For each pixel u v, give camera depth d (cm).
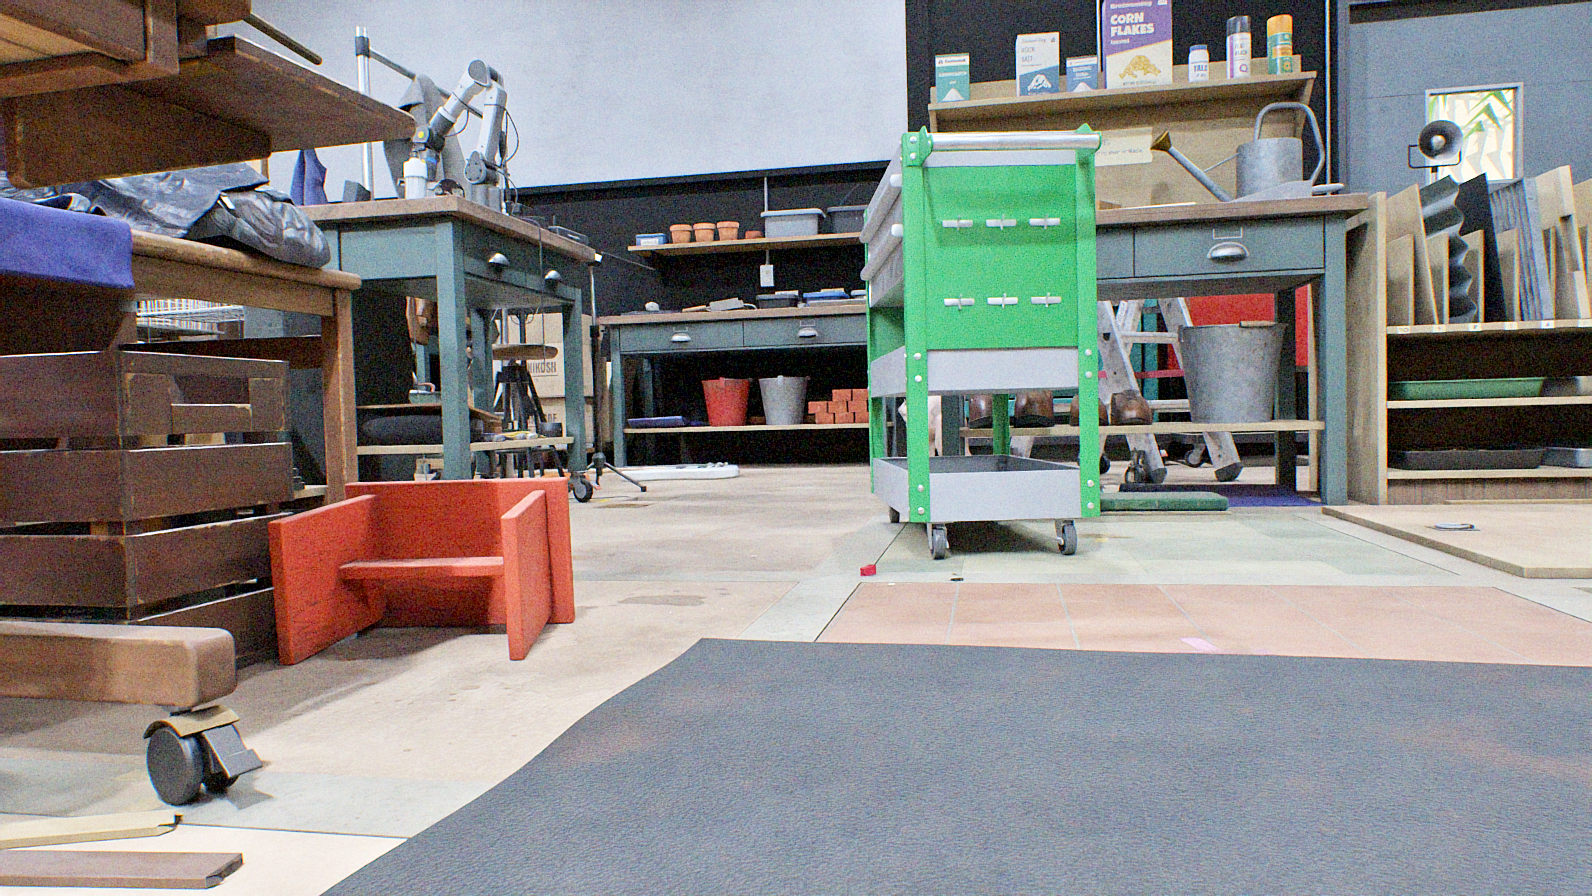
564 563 134.4
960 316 181.6
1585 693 90.0
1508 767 72.5
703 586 162.5
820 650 113.9
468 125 586.2
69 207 151.8
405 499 133.8
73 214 145.1
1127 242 267.6
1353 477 272.3
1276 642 114.7
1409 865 57.8
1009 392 227.4
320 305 203.3
